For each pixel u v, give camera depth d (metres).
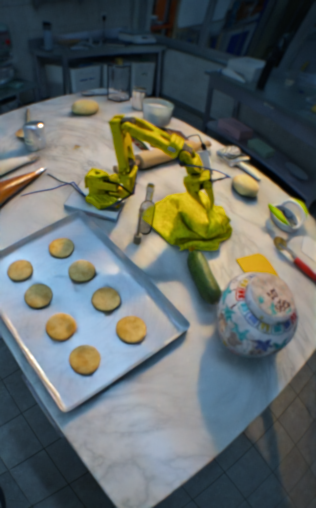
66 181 0.852
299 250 0.739
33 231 0.762
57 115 1.076
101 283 0.685
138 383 0.585
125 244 0.737
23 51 2.167
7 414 1.446
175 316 0.643
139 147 0.935
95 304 0.649
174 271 0.700
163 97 3.027
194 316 0.647
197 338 0.624
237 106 2.227
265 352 0.515
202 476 1.295
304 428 1.355
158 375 0.591
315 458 1.263
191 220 0.714
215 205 0.788
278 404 1.430
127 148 0.650
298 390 1.456
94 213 0.770
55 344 0.622
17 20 1.936
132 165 0.681
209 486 1.271
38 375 0.572
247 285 0.520
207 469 1.309
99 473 0.512
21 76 2.463
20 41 2.066
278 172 1.988
